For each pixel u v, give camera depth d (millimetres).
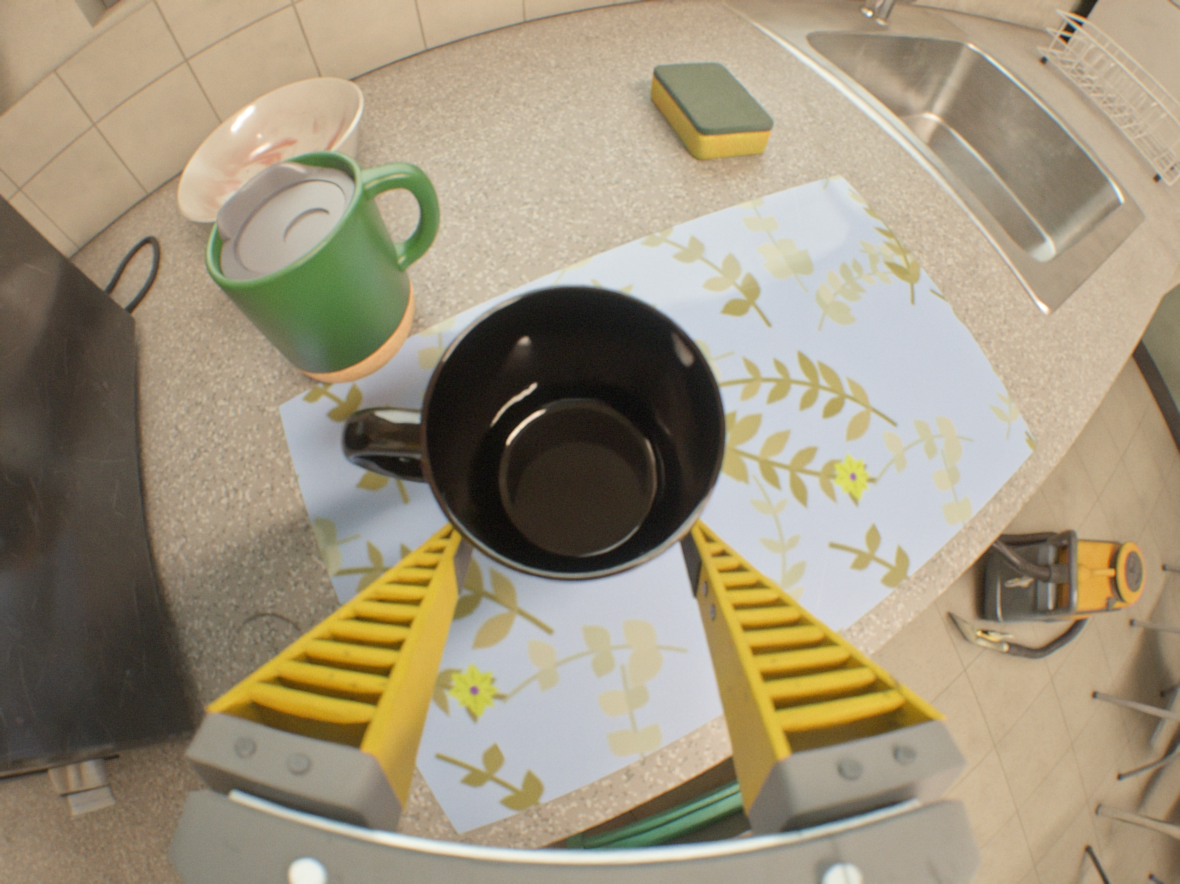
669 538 123
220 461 259
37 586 123
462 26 396
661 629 234
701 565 138
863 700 82
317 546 245
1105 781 805
